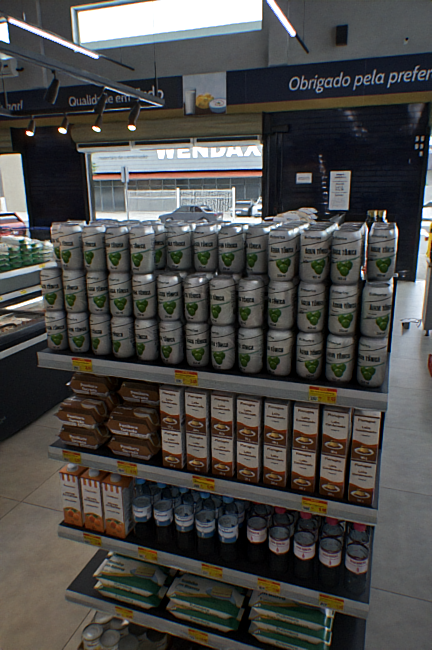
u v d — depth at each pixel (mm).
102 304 1354
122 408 1457
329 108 9321
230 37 9581
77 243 1337
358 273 1111
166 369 1302
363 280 1372
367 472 1204
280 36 9169
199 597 1515
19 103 11472
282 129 9451
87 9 10562
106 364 1364
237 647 1478
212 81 9855
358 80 8989
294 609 1407
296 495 1270
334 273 1115
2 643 2060
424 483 3124
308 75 9247
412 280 9555
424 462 3360
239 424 1290
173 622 1543
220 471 1355
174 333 1292
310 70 9213
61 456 1515
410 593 2286
